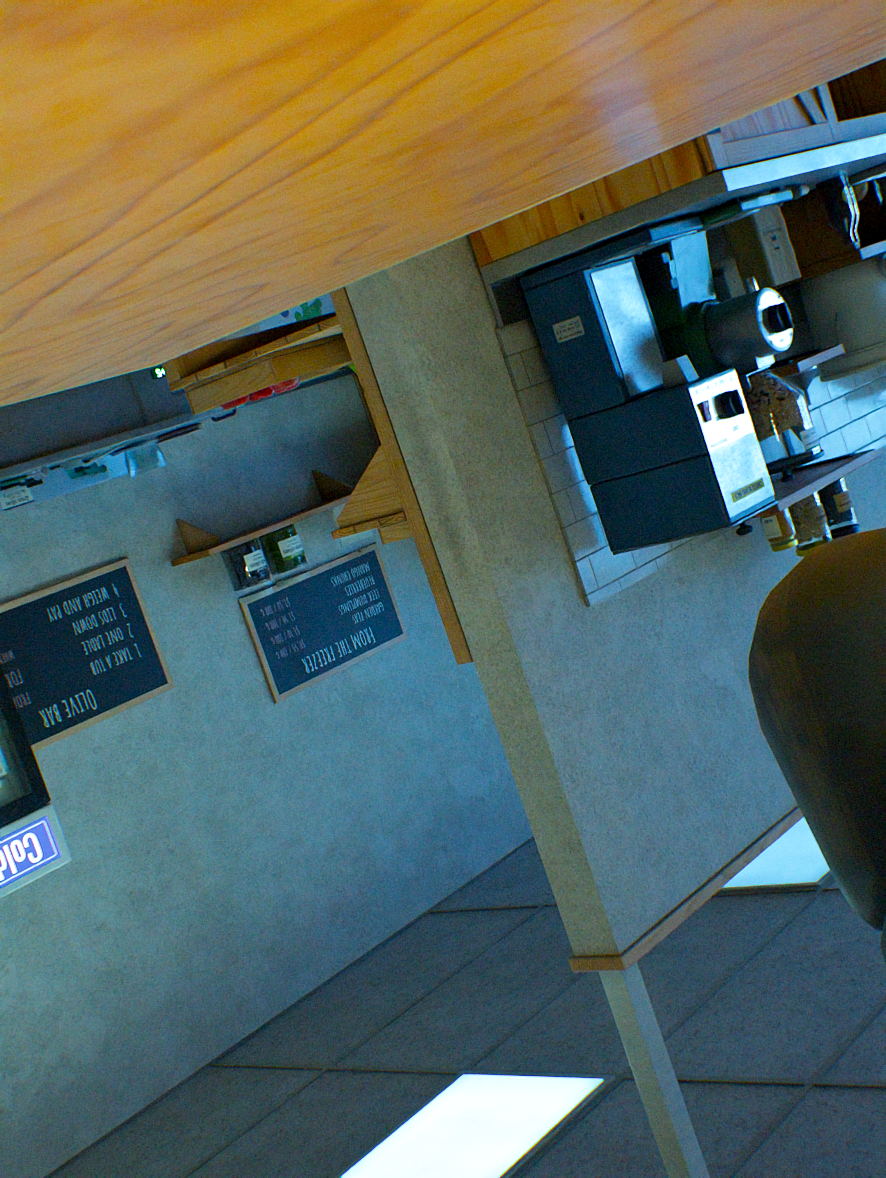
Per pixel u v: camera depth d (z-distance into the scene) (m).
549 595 3.468
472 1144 4.592
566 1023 5.238
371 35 0.431
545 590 3.461
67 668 5.791
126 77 0.389
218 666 6.299
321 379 6.798
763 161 3.179
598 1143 4.382
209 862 6.110
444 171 0.743
